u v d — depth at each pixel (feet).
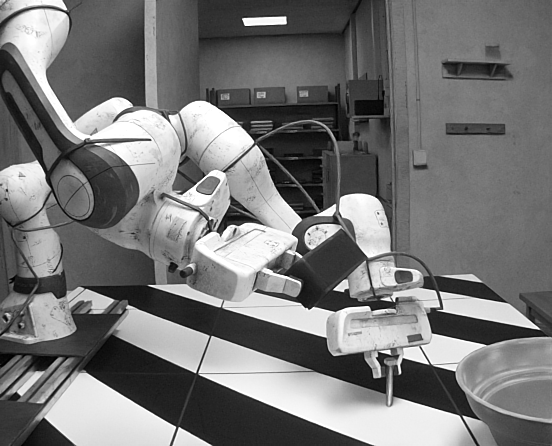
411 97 9.636
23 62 2.057
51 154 2.064
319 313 5.224
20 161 9.745
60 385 3.581
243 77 29.088
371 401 3.443
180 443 2.994
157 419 3.270
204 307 5.508
